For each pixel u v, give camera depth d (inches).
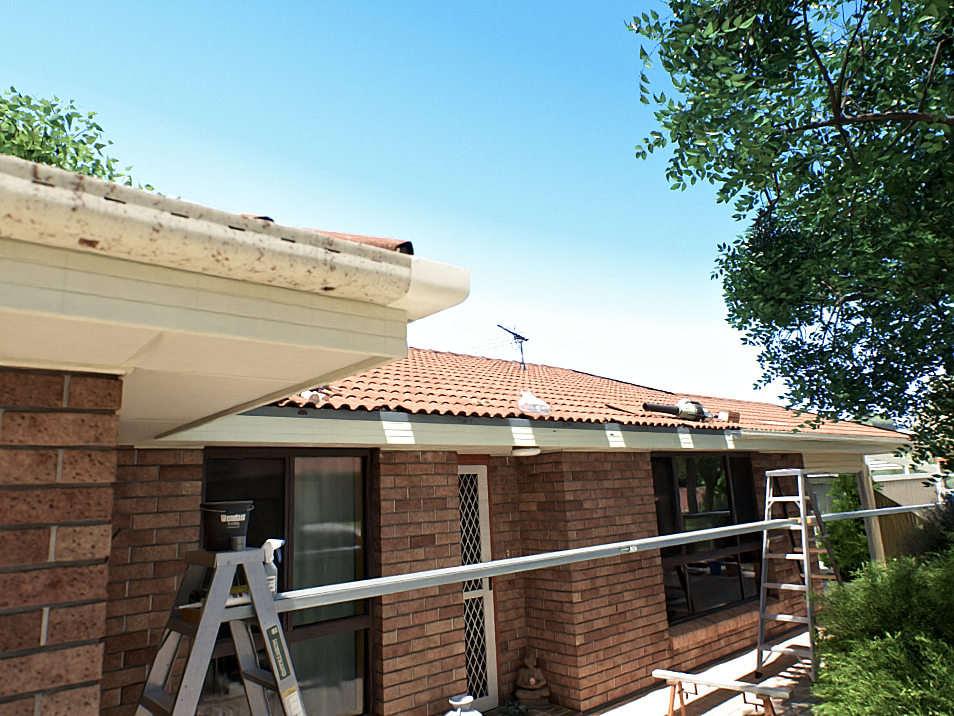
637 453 253.22
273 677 103.24
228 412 91.68
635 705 214.32
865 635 135.17
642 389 416.14
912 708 107.73
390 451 178.60
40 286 41.11
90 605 55.84
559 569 219.45
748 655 268.62
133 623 130.00
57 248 42.21
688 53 165.58
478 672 211.89
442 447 188.12
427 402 179.32
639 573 239.53
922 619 141.03
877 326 200.72
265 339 50.35
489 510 228.19
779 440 293.67
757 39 165.02
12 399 55.15
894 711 115.59
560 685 214.02
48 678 52.95
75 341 51.07
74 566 55.70
